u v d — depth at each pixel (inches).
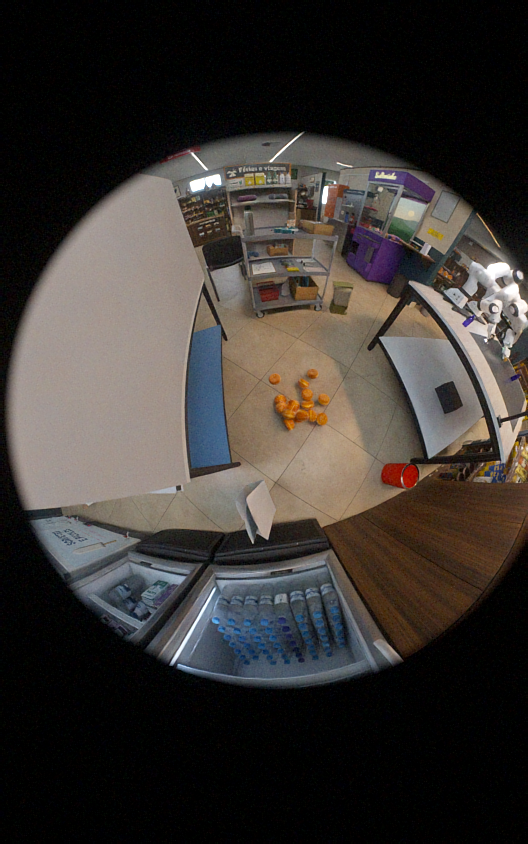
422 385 39.79
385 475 38.00
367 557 17.94
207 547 25.74
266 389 48.75
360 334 57.04
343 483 40.04
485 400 14.70
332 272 76.06
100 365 5.97
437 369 42.37
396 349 43.95
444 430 34.92
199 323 59.51
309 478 40.70
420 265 44.69
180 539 27.47
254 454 42.74
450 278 45.27
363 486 39.52
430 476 36.87
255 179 20.84
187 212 85.44
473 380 17.01
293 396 48.03
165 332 14.75
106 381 6.59
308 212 95.55
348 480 40.27
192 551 23.05
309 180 60.62
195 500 37.96
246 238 25.74
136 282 8.20
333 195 51.92
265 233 28.84
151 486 9.30
